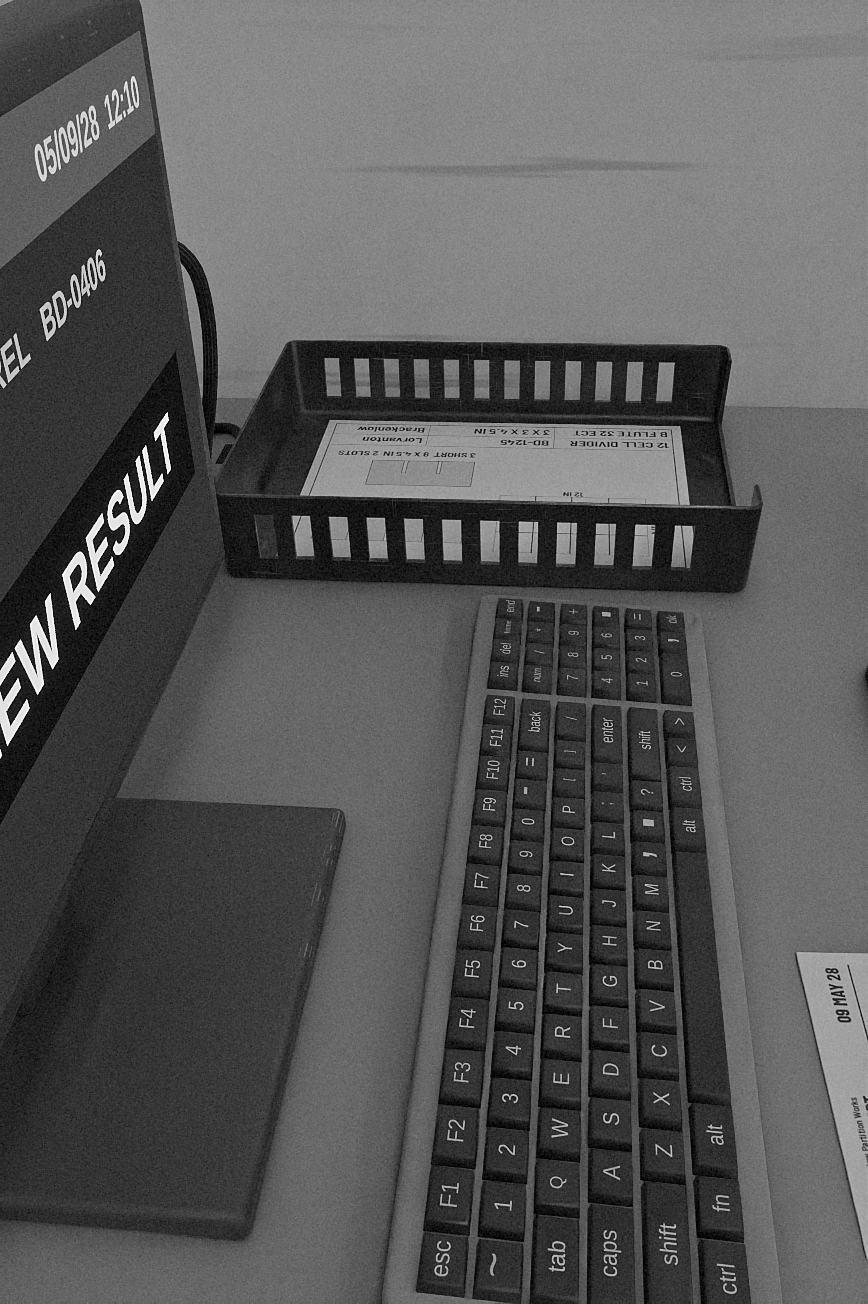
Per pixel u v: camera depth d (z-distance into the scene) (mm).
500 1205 440
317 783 659
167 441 542
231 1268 449
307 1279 445
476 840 585
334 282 1055
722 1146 460
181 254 658
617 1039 497
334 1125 494
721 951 542
